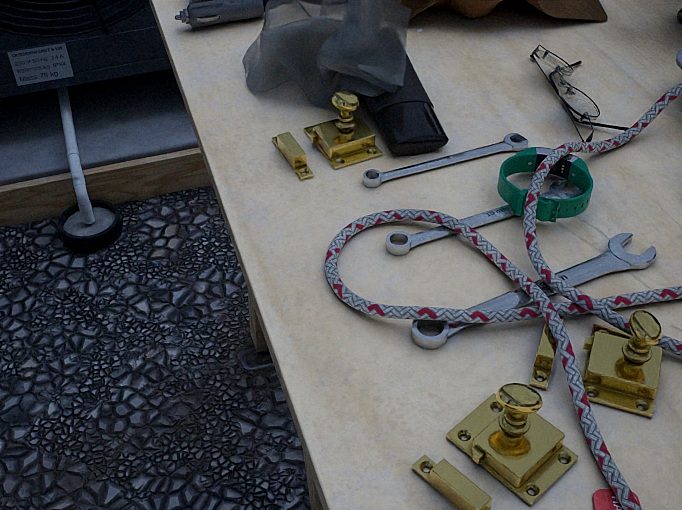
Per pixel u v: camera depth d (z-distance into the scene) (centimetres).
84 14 163.8
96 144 178.1
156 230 173.9
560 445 41.5
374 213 54.5
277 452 134.0
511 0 77.2
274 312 49.3
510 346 47.1
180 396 142.8
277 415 139.1
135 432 137.7
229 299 159.1
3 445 136.0
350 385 45.3
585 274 50.4
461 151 60.5
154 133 180.7
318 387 45.2
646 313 43.5
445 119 63.4
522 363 46.2
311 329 48.3
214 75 68.6
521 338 47.5
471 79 67.5
